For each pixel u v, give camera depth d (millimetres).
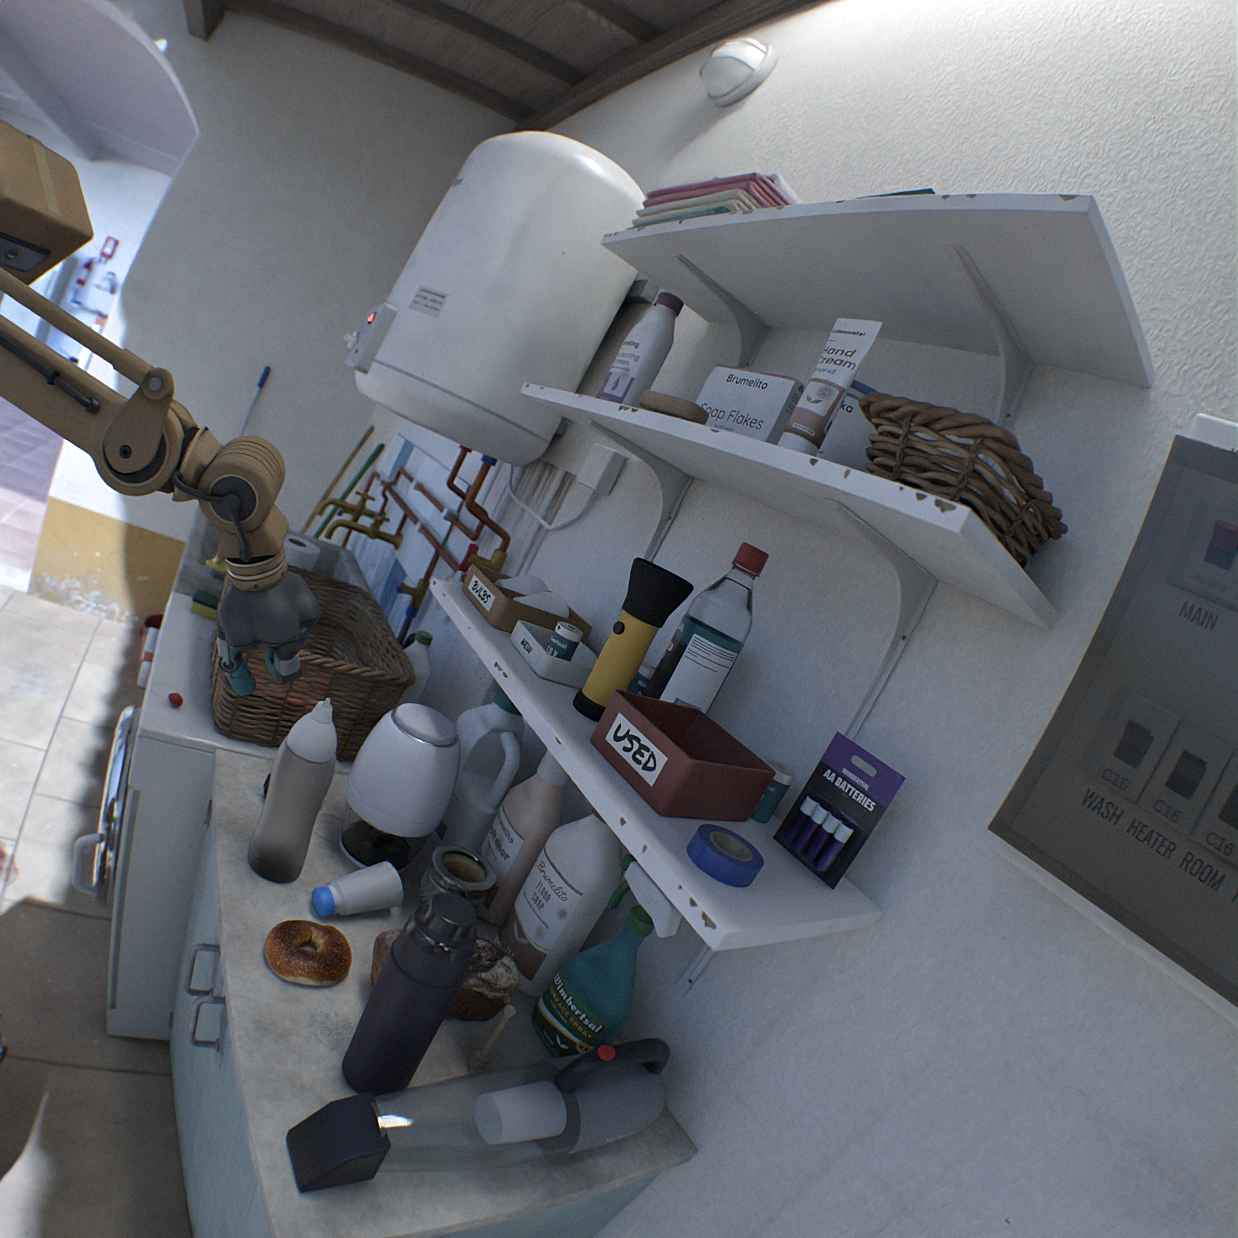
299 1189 376
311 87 2063
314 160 2221
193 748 904
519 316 1015
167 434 455
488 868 826
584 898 730
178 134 4300
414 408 1035
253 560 544
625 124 1662
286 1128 427
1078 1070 378
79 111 4136
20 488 3052
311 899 729
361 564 2146
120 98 3593
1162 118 482
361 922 740
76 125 4463
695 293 930
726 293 866
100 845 943
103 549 2381
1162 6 473
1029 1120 388
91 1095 832
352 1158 384
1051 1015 414
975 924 494
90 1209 628
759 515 841
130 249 6183
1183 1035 328
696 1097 640
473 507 1237
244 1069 460
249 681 633
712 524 904
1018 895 474
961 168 708
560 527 1210
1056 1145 362
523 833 843
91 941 1159
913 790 584
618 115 1739
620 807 538
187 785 917
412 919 491
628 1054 550
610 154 1658
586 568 1107
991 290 507
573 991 675
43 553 2226
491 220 968
